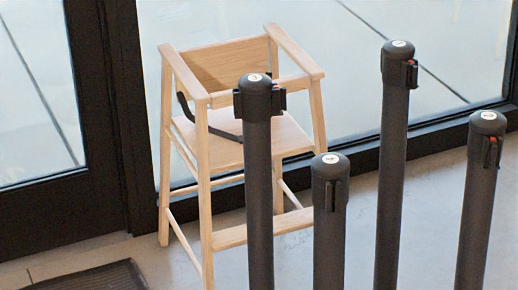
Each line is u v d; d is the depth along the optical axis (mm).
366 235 3134
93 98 2890
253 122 2093
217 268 3017
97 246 3122
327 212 1807
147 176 3057
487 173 1951
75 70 2825
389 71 2195
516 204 3250
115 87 2854
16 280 2995
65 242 3110
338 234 1861
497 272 2961
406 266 2998
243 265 3026
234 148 2663
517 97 3574
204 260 2657
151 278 2986
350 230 3159
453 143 3535
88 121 2922
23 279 2998
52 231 3068
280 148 2657
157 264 3042
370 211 3242
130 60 2828
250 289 2375
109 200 3097
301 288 2927
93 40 2796
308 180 3340
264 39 2769
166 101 2767
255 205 2218
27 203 2980
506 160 3474
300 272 2989
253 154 2143
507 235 3112
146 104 2925
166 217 3042
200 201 2592
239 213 3255
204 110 2465
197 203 3193
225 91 2465
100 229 3140
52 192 2997
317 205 1827
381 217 2425
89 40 2791
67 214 3060
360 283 2938
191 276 2988
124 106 2898
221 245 2630
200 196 2583
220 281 2965
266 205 2223
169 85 2736
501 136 1909
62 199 3024
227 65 2766
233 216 3241
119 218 3148
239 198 3255
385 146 2310
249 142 2129
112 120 2945
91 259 3072
